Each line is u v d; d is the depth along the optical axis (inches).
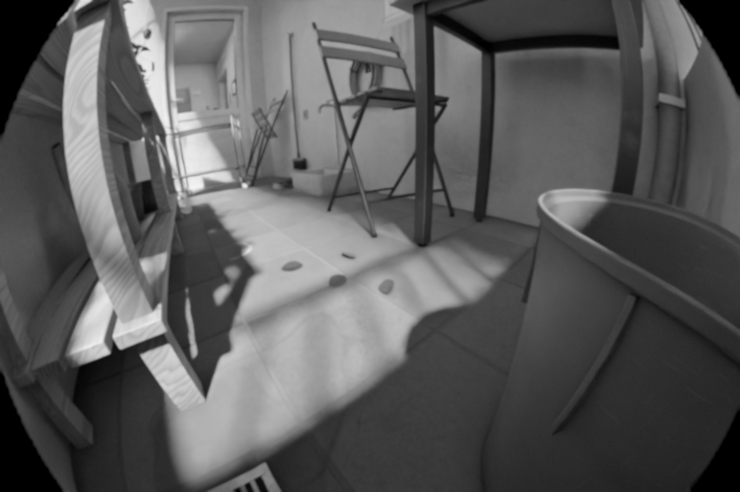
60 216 12.99
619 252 7.43
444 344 15.22
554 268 4.18
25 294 6.28
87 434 6.36
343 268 25.26
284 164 104.75
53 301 8.36
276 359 14.34
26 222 7.21
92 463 5.30
